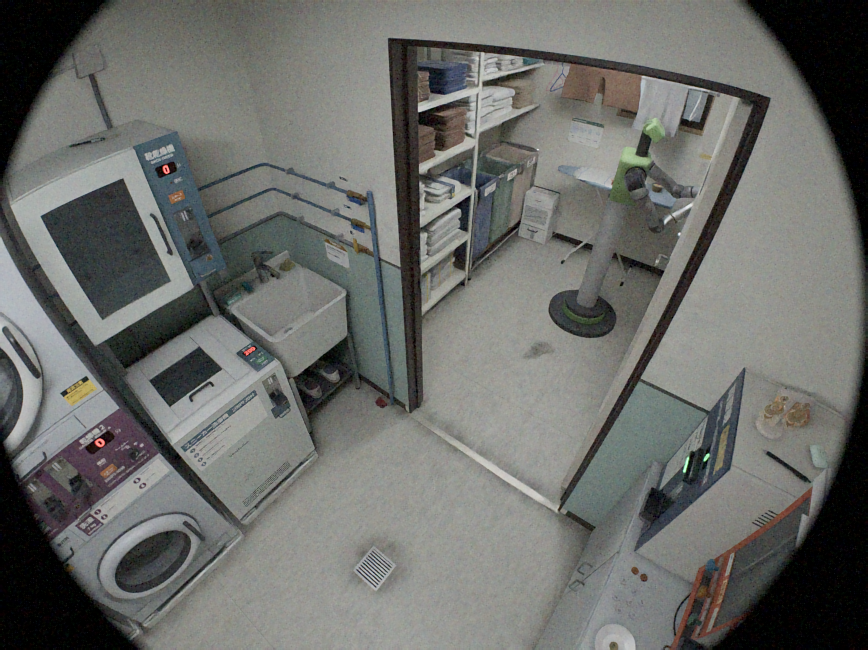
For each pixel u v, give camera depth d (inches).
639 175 82.77
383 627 62.55
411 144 54.94
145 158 42.47
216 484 64.36
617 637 36.94
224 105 64.30
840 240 27.05
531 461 86.50
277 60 58.53
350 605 65.18
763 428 31.48
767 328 35.26
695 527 35.42
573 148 135.39
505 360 109.30
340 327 83.96
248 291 79.45
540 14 33.56
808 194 27.44
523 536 74.27
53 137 45.16
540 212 147.62
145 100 53.75
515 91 123.30
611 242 102.27
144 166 42.75
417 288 72.86
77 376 37.61
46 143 44.64
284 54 56.86
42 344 33.46
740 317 36.60
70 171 36.45
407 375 86.71
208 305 73.09
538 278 138.25
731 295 36.17
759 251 32.48
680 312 40.65
